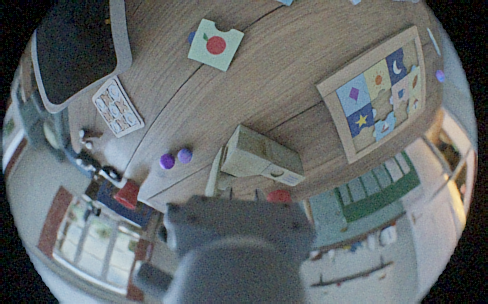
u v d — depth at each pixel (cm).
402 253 49.8
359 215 36.0
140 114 26.7
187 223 7.7
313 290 97.6
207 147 32.6
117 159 39.9
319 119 25.2
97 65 11.1
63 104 7.5
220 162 27.9
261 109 25.1
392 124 21.4
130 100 24.2
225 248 5.6
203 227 7.6
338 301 65.8
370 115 21.4
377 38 11.4
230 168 25.8
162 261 185.2
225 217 9.0
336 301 67.4
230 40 16.6
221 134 29.7
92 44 8.5
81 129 28.1
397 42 9.0
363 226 88.9
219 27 15.6
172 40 16.6
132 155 37.3
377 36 11.1
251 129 28.3
